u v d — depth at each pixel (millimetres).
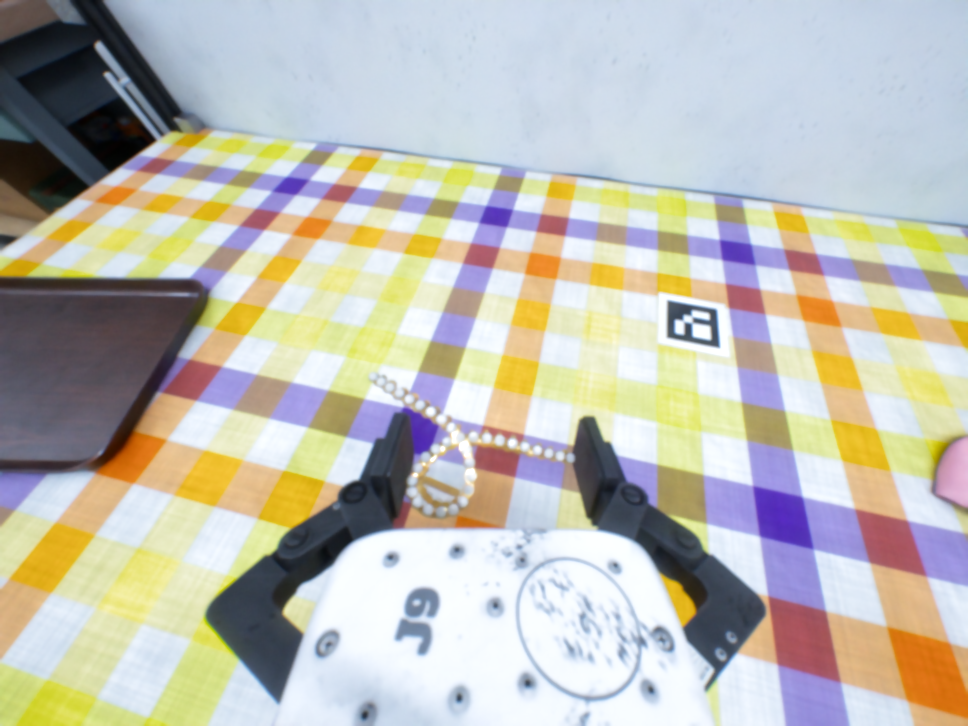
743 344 417
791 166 517
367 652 79
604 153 564
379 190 579
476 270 482
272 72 569
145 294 453
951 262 489
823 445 353
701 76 452
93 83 764
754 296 456
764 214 544
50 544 308
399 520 317
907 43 389
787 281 470
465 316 440
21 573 296
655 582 98
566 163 588
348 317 439
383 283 470
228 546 306
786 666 264
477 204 559
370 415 370
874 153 478
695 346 415
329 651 81
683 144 523
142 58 594
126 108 1478
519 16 443
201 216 544
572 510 321
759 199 634
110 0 537
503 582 93
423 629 83
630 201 562
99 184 589
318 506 323
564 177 597
